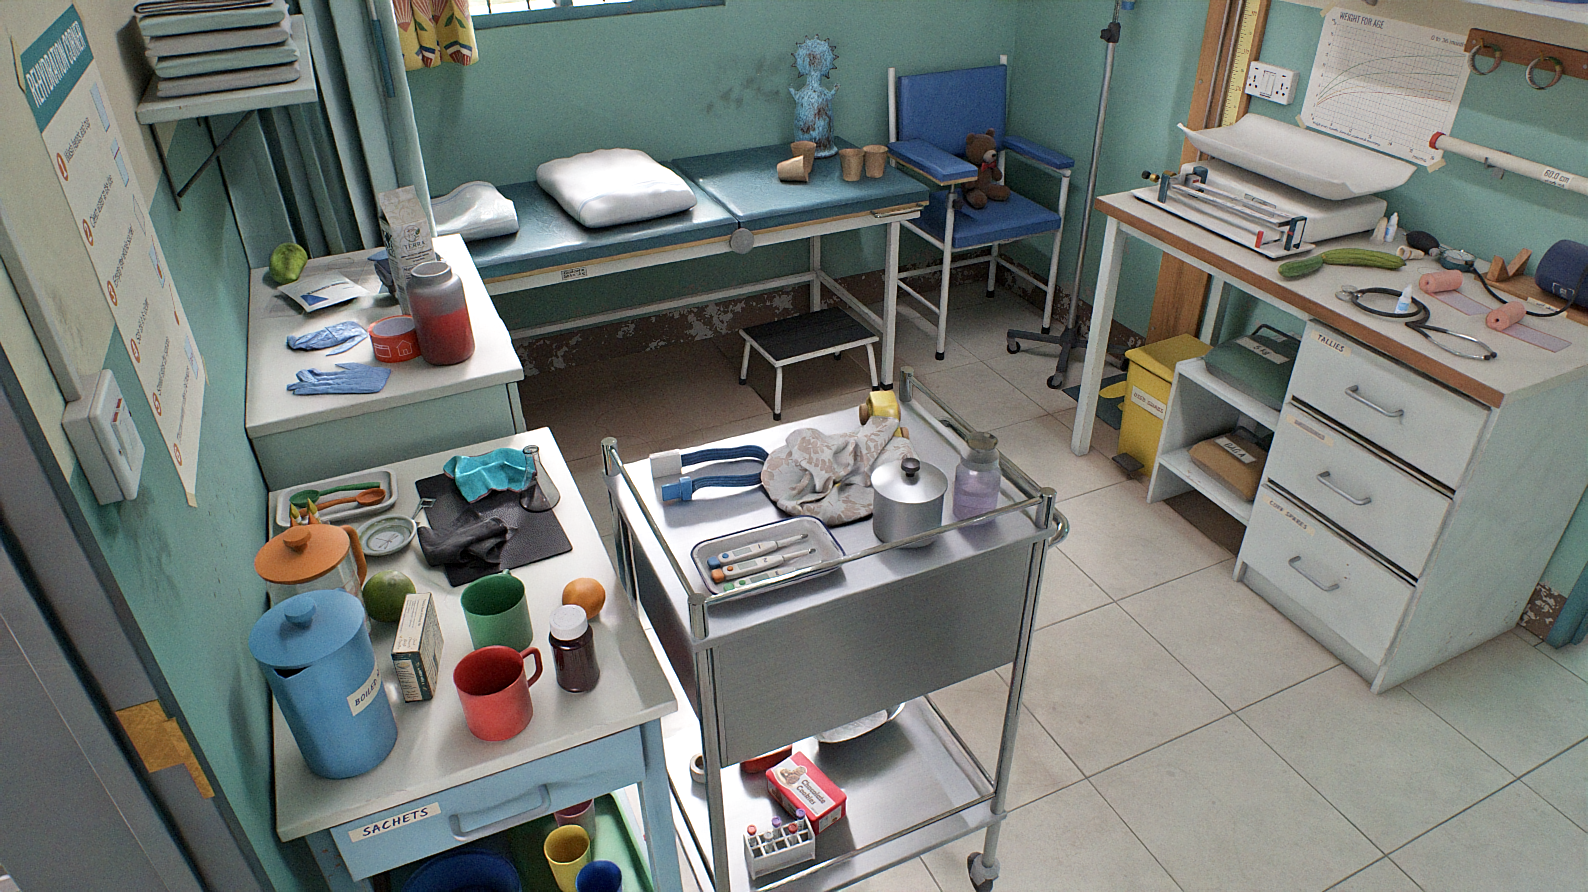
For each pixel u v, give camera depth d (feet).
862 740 5.927
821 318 11.043
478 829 3.854
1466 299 6.776
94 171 3.444
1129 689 7.312
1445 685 7.262
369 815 3.737
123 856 2.976
